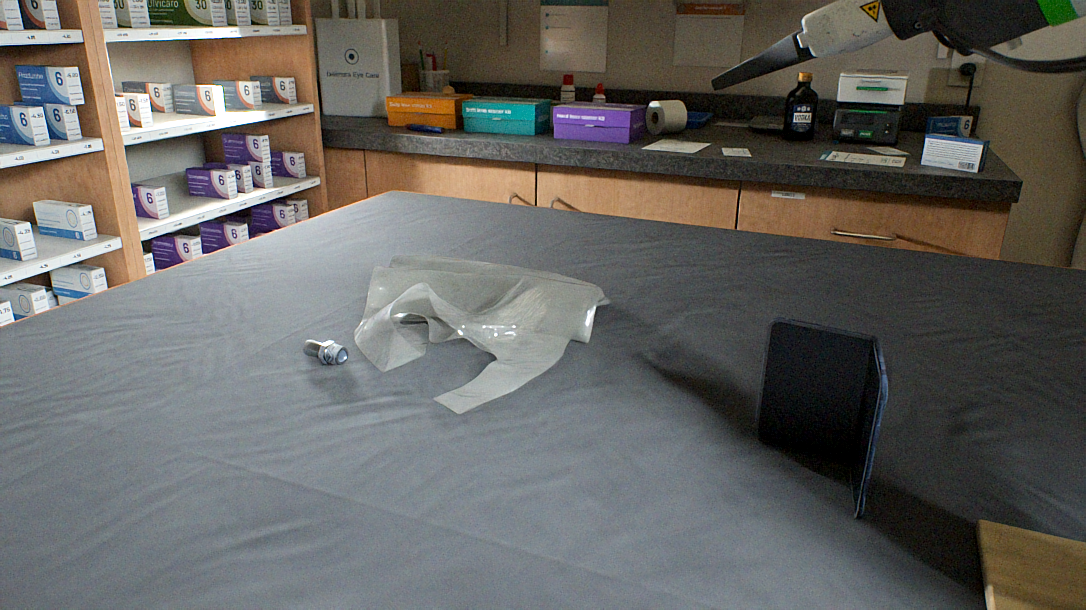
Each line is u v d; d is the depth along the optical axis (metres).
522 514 0.590
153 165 1.704
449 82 2.233
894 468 0.656
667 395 0.776
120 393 0.766
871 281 1.114
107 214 1.264
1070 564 0.526
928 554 0.552
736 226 1.533
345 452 0.669
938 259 1.218
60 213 1.243
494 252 1.224
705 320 0.965
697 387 0.793
